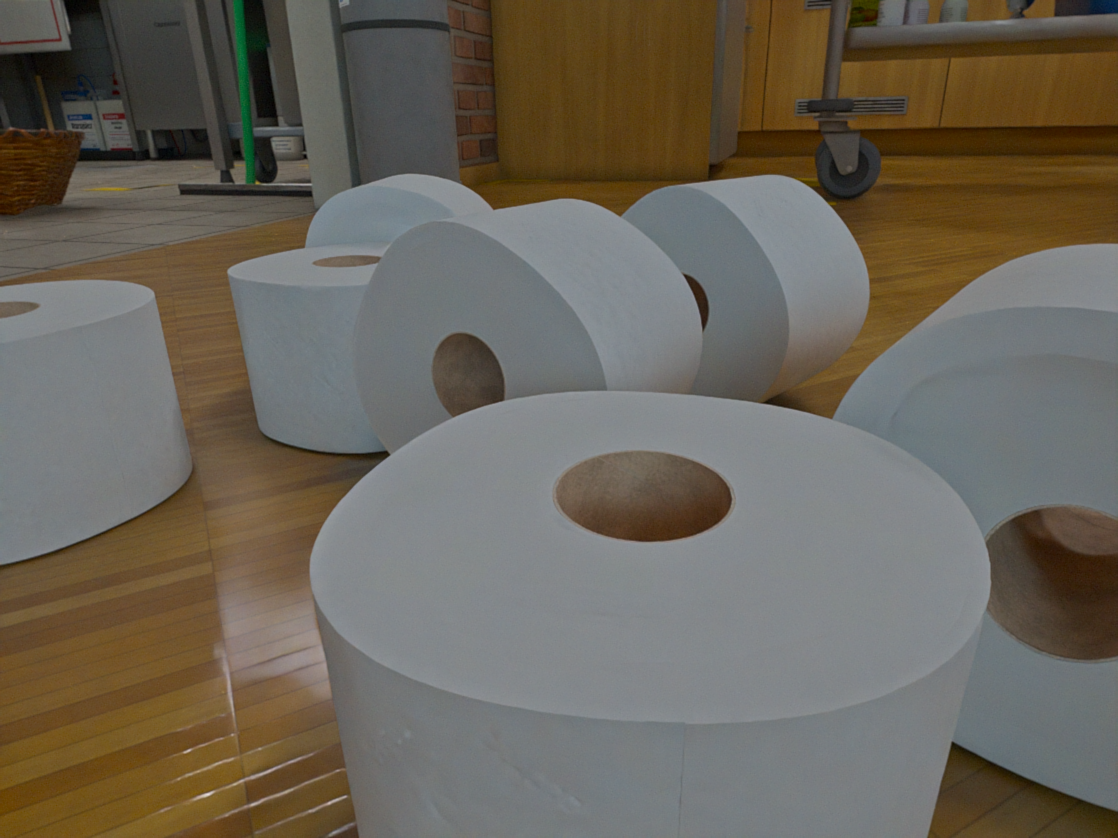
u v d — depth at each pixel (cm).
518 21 202.7
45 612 29.0
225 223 138.7
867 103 276.0
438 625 12.5
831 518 15.4
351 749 13.8
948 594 13.0
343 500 16.6
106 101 378.2
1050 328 16.9
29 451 31.2
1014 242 101.8
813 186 180.8
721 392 41.6
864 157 148.9
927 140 280.1
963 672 12.4
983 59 260.7
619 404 21.7
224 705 24.2
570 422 20.5
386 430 36.1
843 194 152.3
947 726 12.6
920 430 19.5
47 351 30.9
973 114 267.6
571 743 10.7
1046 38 132.4
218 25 331.6
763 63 281.7
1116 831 19.3
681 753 10.6
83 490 33.2
